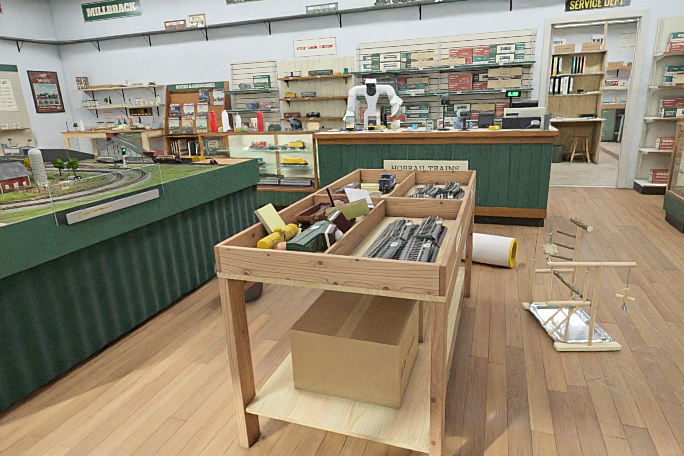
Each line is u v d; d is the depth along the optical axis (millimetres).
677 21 4951
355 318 1668
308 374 1636
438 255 1506
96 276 2244
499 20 5542
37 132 7711
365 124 5358
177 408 1861
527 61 5252
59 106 8060
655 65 5122
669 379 1916
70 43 7806
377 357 1512
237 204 3429
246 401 1590
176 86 7271
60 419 1824
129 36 7312
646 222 4151
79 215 2088
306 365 1627
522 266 3226
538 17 5394
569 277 3002
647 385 1884
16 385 1888
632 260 3252
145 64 7470
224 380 2037
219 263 1422
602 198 5129
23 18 7378
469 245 2665
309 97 6486
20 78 7387
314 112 6596
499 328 2389
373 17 6033
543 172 3970
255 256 1366
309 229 1554
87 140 8385
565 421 1698
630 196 5169
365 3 6015
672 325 2349
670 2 4935
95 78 7905
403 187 2396
